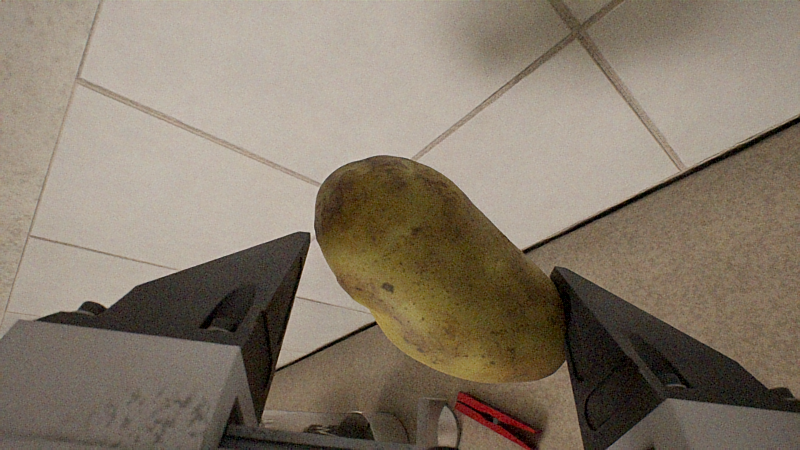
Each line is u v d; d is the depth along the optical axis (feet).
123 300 0.293
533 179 0.848
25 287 1.034
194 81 0.577
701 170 0.857
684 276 0.819
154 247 0.932
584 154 0.795
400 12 0.520
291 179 0.776
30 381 0.226
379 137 0.704
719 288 0.770
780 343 0.684
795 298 0.688
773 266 0.722
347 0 0.501
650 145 0.790
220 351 0.255
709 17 0.566
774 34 0.600
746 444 0.256
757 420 0.270
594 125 0.729
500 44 0.573
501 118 0.693
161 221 0.851
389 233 0.412
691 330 0.782
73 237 0.869
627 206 0.948
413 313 0.412
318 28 0.528
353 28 0.533
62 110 0.631
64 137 0.639
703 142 0.797
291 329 1.479
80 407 0.219
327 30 0.532
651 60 0.620
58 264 0.956
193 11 0.495
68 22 0.519
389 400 1.318
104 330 0.254
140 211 0.815
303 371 1.745
